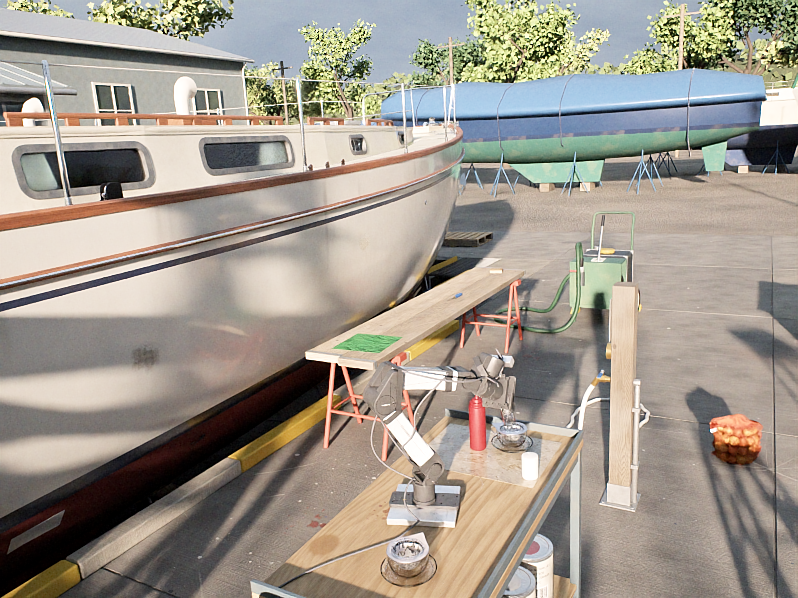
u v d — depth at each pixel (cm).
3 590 460.2
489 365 183.3
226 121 459.3
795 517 305.3
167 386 321.1
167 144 391.1
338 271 445.7
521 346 575.2
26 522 277.6
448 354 565.3
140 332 298.0
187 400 339.2
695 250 967.7
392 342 393.1
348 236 451.5
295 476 370.7
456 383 178.3
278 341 399.6
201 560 299.2
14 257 243.7
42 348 256.7
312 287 418.9
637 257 940.8
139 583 286.8
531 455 196.8
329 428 403.5
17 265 244.9
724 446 354.0
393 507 183.8
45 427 264.7
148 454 332.1
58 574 280.5
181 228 313.6
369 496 193.7
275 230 377.0
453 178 704.9
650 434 396.2
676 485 338.4
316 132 543.1
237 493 355.9
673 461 362.8
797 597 254.2
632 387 308.0
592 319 644.9
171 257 309.3
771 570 270.3
